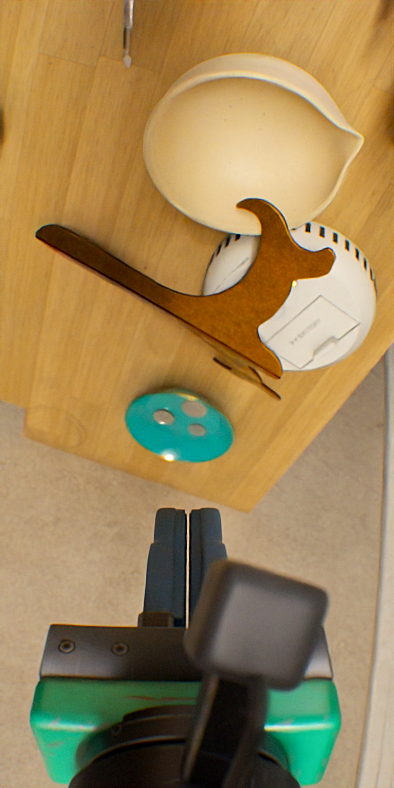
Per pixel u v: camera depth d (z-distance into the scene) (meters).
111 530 0.704
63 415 0.681
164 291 0.444
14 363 0.627
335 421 0.890
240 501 0.743
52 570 0.658
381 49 0.311
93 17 0.332
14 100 0.390
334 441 0.869
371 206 0.403
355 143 0.311
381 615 0.719
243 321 0.422
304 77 0.296
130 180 0.430
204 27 0.326
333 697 0.142
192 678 0.150
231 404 0.606
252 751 0.089
